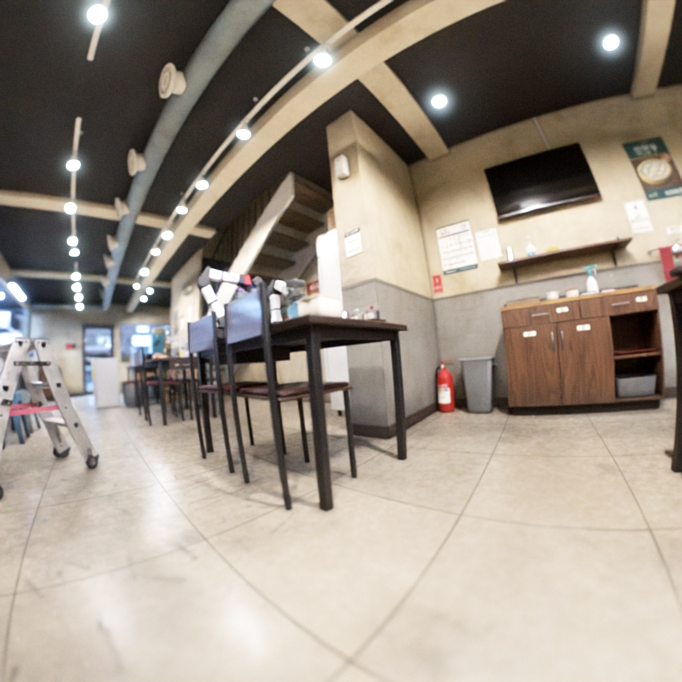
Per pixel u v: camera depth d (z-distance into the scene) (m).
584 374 1.428
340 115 1.972
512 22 0.879
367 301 1.840
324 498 0.887
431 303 2.580
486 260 2.240
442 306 2.552
